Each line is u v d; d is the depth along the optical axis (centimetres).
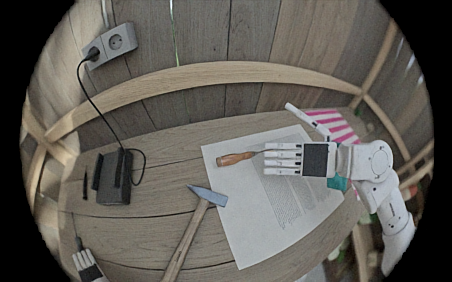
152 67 24.6
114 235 17.4
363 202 14.0
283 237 22.3
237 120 43.9
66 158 25.2
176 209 25.5
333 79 39.7
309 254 18.4
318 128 21.4
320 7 14.4
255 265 18.3
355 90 50.6
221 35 23.4
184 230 22.7
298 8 16.7
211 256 19.6
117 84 23.2
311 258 17.6
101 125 30.0
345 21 15.7
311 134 42.8
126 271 12.1
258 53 29.9
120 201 20.1
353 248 54.4
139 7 10.3
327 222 23.2
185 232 21.1
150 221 22.6
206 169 32.3
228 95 41.0
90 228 15.3
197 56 26.8
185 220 24.2
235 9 17.7
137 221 21.8
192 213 25.4
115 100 23.9
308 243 20.4
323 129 20.7
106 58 13.6
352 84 49.6
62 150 22.7
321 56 32.1
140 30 15.3
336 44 26.4
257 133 40.9
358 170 12.8
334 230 21.2
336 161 18.6
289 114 48.8
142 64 22.7
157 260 16.9
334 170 18.6
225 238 22.4
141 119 36.7
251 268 17.9
